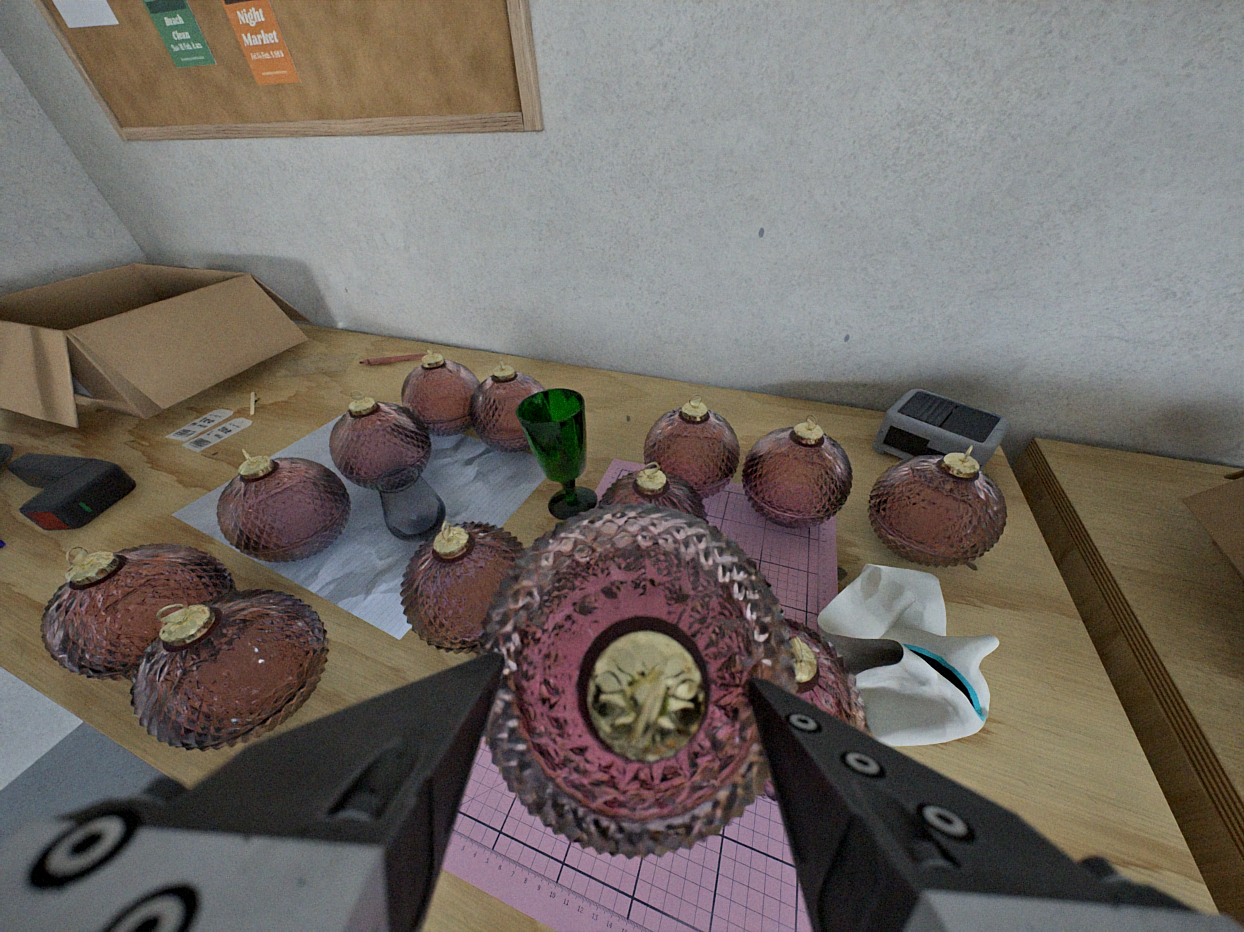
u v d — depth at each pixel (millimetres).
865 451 621
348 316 1016
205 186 923
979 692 346
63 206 1005
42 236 986
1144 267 497
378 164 752
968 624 415
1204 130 423
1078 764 327
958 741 341
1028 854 66
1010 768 327
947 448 545
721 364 757
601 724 101
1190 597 430
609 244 696
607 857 293
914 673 312
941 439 545
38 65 880
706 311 708
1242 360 516
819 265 611
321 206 849
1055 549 542
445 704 89
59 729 1180
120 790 1093
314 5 620
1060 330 560
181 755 351
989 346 599
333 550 511
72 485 555
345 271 932
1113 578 451
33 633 441
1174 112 423
